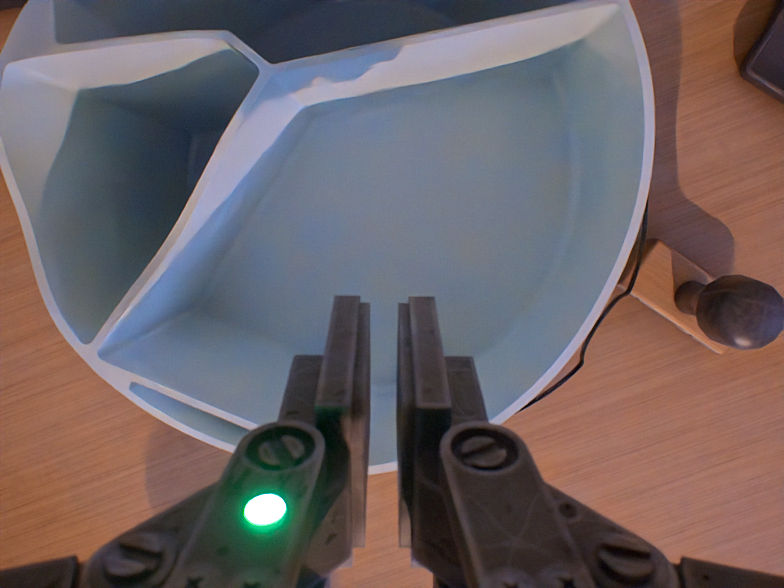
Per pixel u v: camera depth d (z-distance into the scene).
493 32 0.142
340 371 0.099
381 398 0.206
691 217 0.270
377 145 0.203
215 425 0.160
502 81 0.199
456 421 0.101
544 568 0.068
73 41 0.142
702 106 0.264
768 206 0.269
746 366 0.278
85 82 0.157
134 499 0.291
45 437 0.287
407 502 0.100
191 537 0.071
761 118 0.264
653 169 0.268
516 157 0.203
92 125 0.174
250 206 0.197
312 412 0.102
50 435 0.287
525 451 0.086
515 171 0.204
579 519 0.082
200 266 0.186
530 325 0.198
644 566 0.073
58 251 0.154
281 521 0.074
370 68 0.152
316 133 0.203
